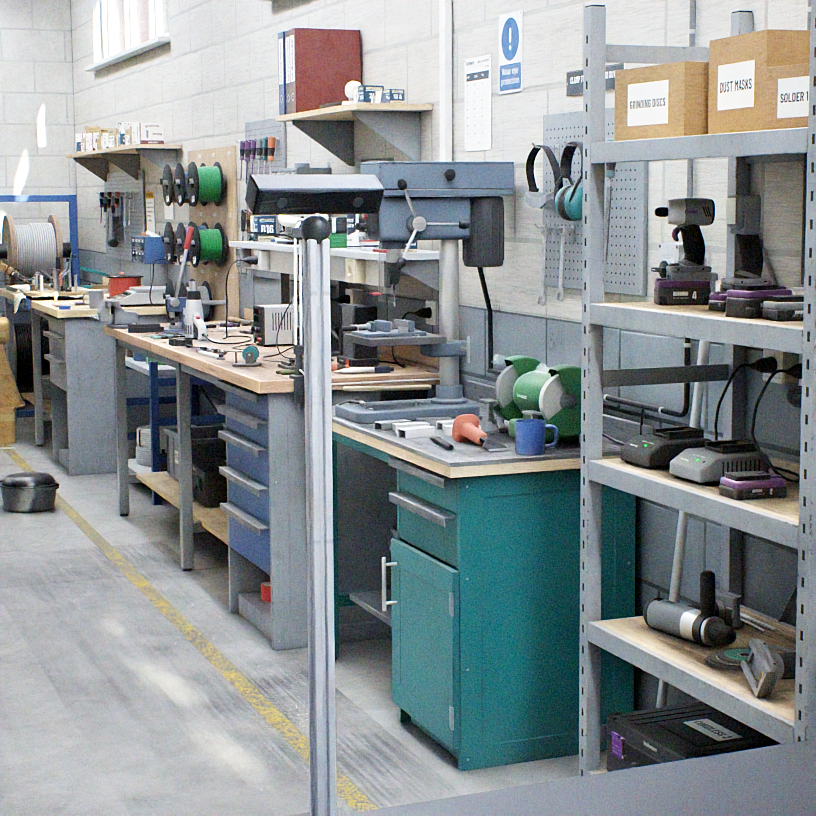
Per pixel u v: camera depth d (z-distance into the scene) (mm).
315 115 5928
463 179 4884
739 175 3819
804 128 2917
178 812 3984
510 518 4226
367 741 4494
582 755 3860
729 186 3844
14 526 7493
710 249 4014
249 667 5211
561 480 4266
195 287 6803
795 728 3037
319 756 1541
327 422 1506
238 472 5685
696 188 4057
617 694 4402
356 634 5504
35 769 4293
